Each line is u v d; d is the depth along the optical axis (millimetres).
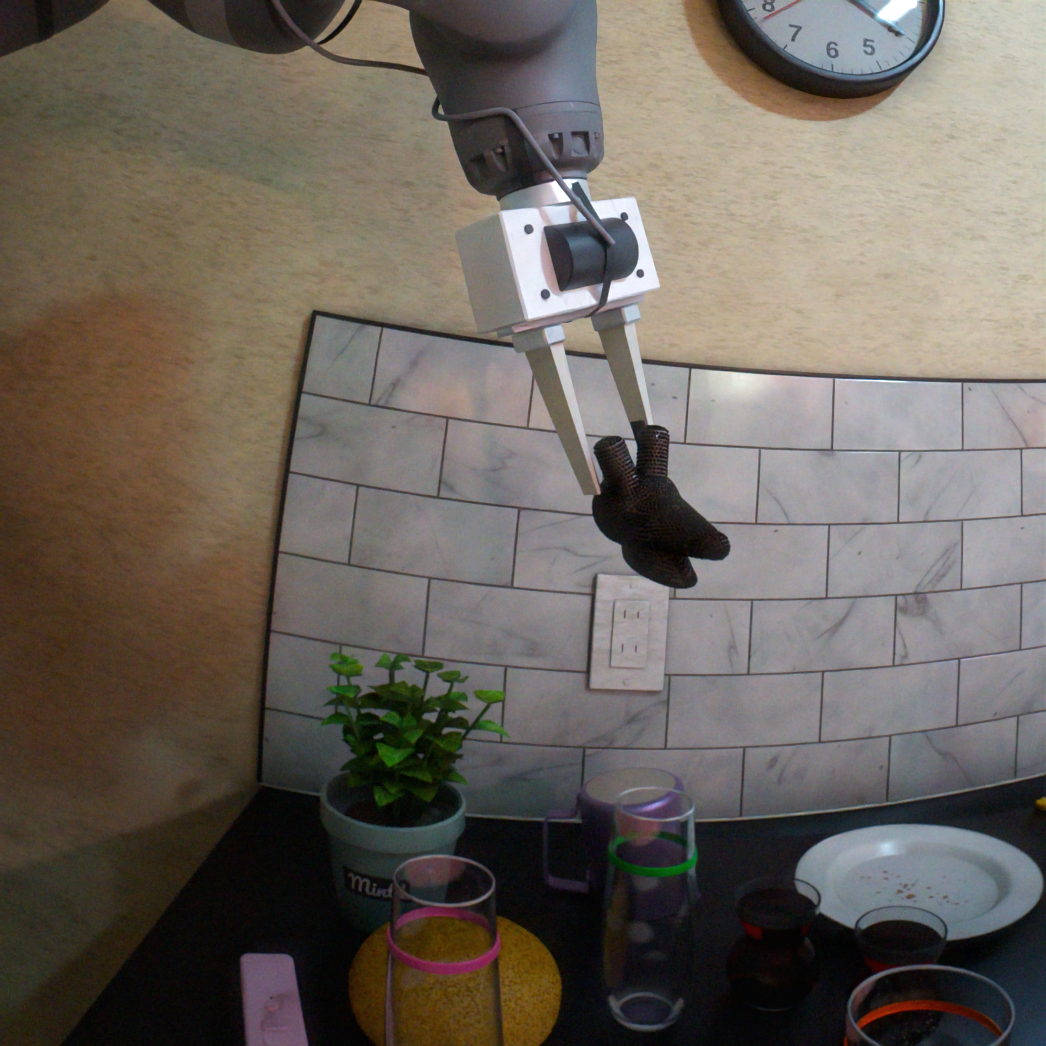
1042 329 878
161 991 181
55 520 495
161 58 719
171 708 458
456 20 437
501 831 476
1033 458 795
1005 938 347
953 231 903
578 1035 243
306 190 715
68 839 354
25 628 437
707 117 880
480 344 698
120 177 654
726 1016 274
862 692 637
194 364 608
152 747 433
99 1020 141
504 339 714
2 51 437
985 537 742
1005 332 864
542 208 463
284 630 525
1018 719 654
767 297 808
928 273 871
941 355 831
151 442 563
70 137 650
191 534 540
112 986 168
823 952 345
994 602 710
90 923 316
